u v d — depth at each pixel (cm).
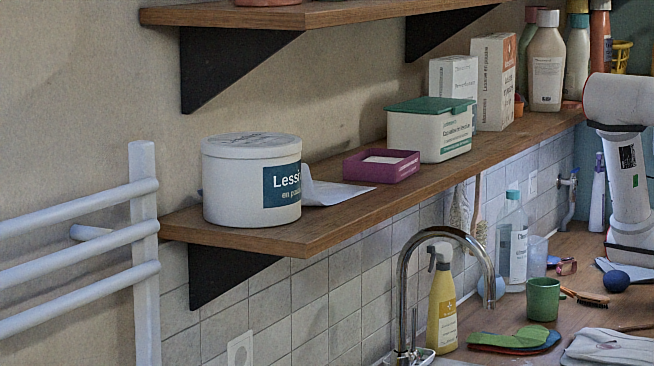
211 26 161.4
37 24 148.6
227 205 168.8
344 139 230.3
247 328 202.0
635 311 287.9
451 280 257.8
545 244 351.5
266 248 163.8
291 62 208.4
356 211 179.4
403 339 235.7
